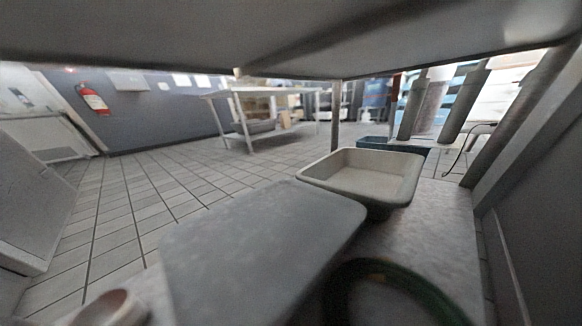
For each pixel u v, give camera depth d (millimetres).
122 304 283
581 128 378
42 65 175
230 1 114
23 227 614
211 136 3240
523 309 321
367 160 746
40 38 139
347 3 130
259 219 349
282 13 135
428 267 322
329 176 717
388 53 296
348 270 308
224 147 2320
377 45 243
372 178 686
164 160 1931
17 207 651
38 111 3603
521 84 1011
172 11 119
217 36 166
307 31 174
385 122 3198
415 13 139
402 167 662
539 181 435
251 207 394
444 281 296
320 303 281
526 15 184
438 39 242
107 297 267
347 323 236
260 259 257
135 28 137
